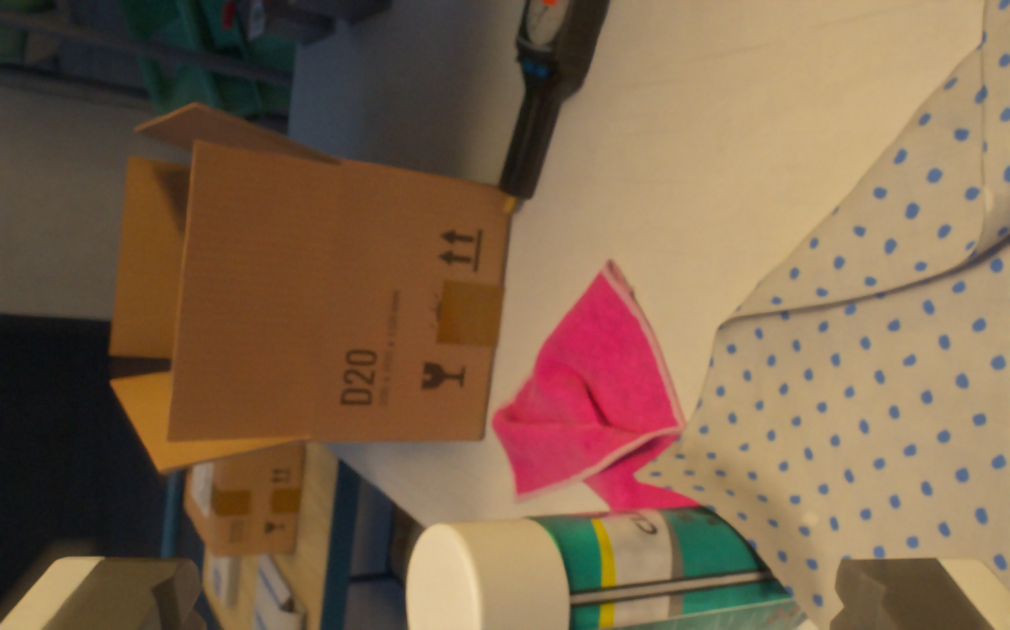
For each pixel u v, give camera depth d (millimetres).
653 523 367
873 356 381
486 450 670
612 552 342
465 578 310
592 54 586
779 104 441
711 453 441
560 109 615
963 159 340
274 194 557
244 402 564
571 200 595
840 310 398
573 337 553
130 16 1989
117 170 3158
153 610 87
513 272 655
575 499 566
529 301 632
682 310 492
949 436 349
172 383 532
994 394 334
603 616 330
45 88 3008
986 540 333
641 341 517
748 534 382
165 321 828
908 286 369
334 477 1451
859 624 93
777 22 446
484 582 308
